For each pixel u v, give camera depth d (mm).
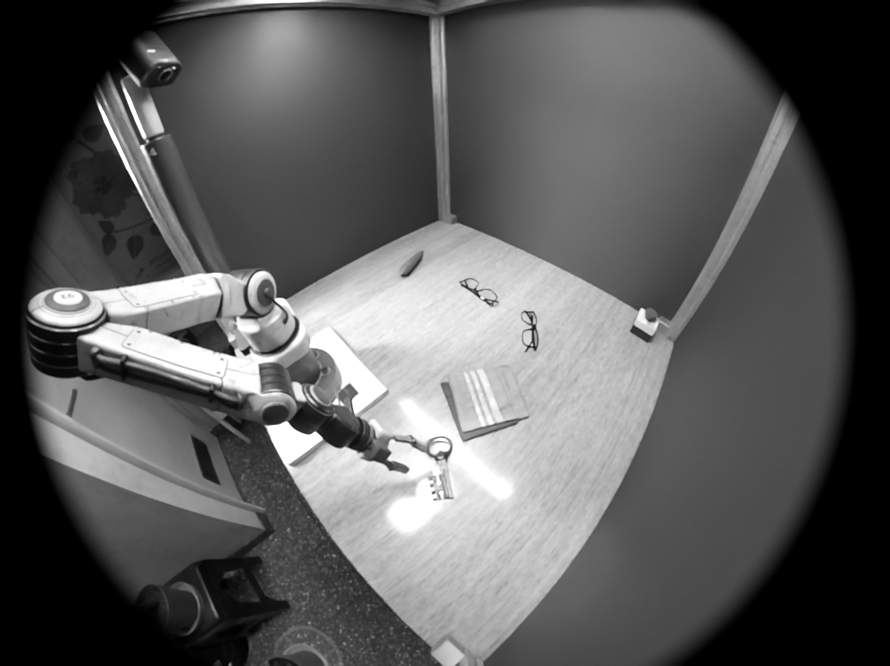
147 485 461
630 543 236
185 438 948
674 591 117
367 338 728
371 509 433
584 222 754
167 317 214
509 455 500
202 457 990
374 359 679
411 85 724
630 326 718
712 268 485
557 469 469
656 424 449
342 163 748
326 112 610
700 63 272
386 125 767
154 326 198
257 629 628
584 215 741
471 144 878
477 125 809
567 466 470
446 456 493
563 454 489
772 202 258
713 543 119
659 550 176
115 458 399
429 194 1079
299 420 265
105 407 511
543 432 527
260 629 631
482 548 378
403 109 767
